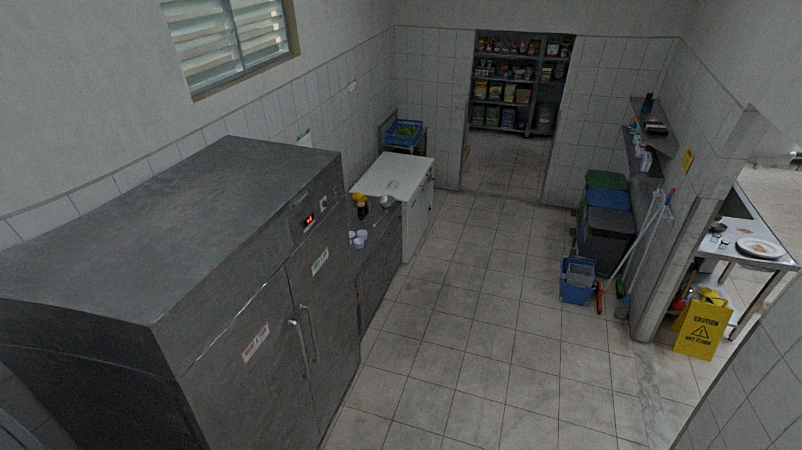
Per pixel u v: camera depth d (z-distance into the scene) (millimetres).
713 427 2374
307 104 3567
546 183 5668
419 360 3727
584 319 4133
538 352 3808
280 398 2322
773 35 2707
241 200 2022
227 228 1834
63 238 1774
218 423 1832
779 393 1963
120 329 1450
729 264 4151
